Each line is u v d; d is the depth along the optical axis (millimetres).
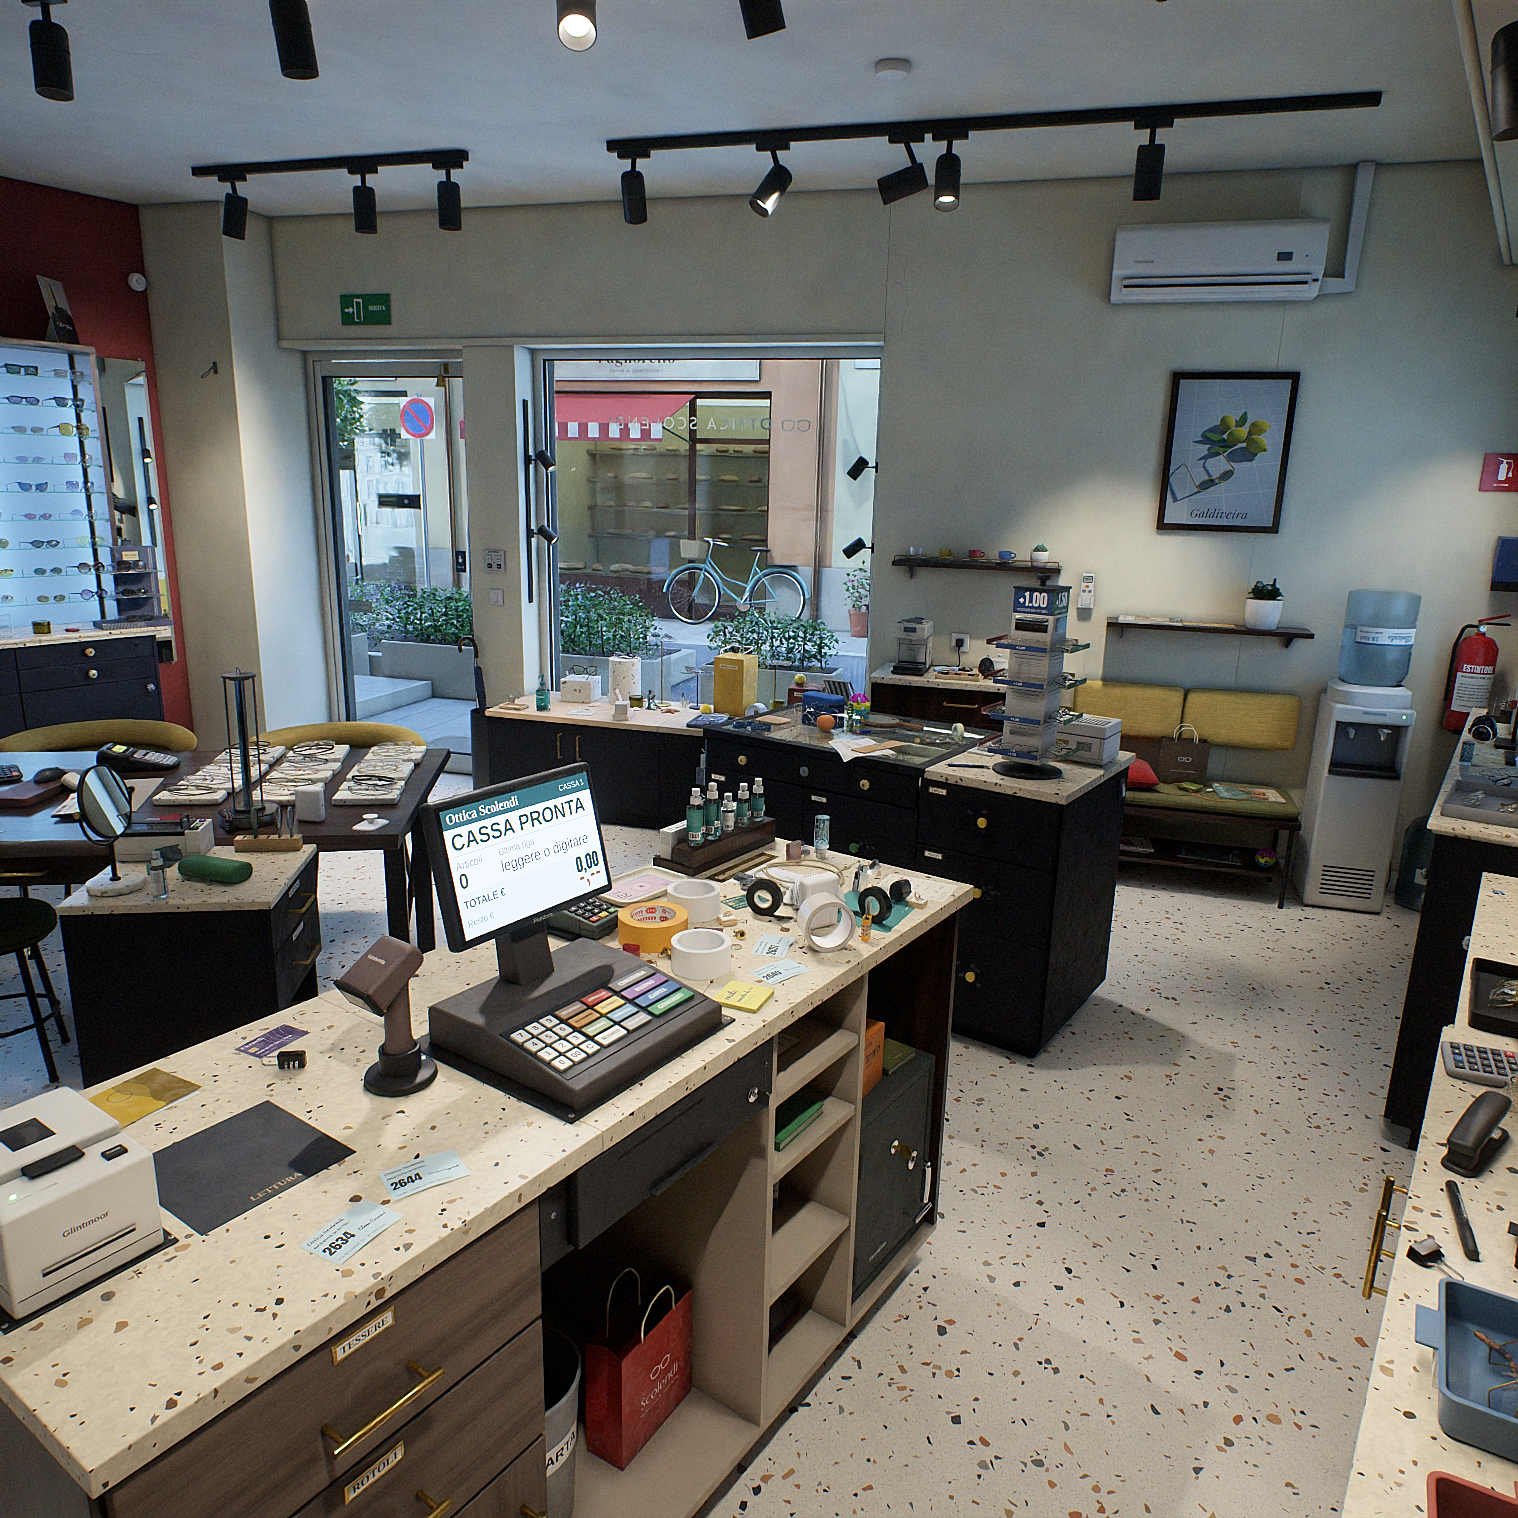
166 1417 944
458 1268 1213
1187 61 3349
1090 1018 3672
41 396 5320
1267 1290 2437
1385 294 4419
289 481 6082
